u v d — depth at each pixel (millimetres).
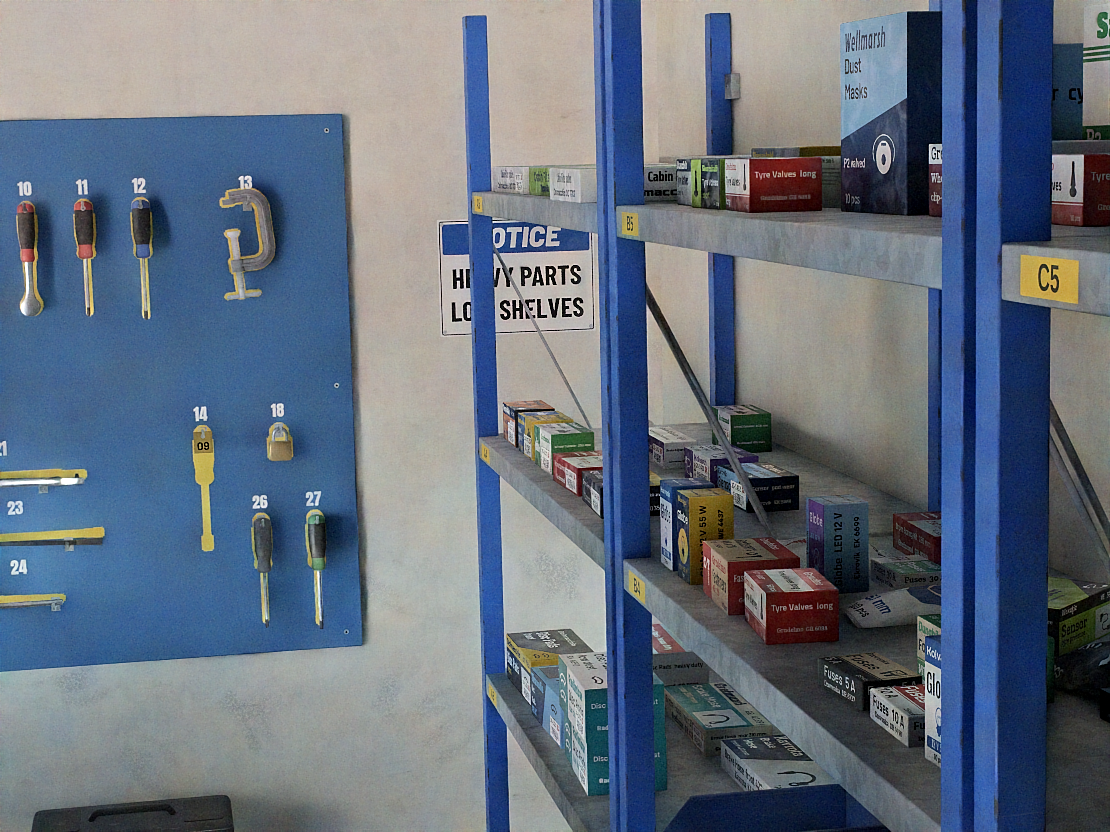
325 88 3602
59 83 3509
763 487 2493
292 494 3666
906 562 2061
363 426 3695
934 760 1467
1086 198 1362
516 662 3170
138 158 3535
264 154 3578
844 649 1810
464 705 3802
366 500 3714
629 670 2251
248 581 3671
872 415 2676
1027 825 1241
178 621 3654
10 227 3506
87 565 3608
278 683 3724
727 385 3298
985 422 1220
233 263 3553
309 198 3604
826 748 1560
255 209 3587
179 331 3588
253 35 3565
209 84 3560
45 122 3495
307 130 3587
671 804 2603
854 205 1771
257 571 3671
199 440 3589
